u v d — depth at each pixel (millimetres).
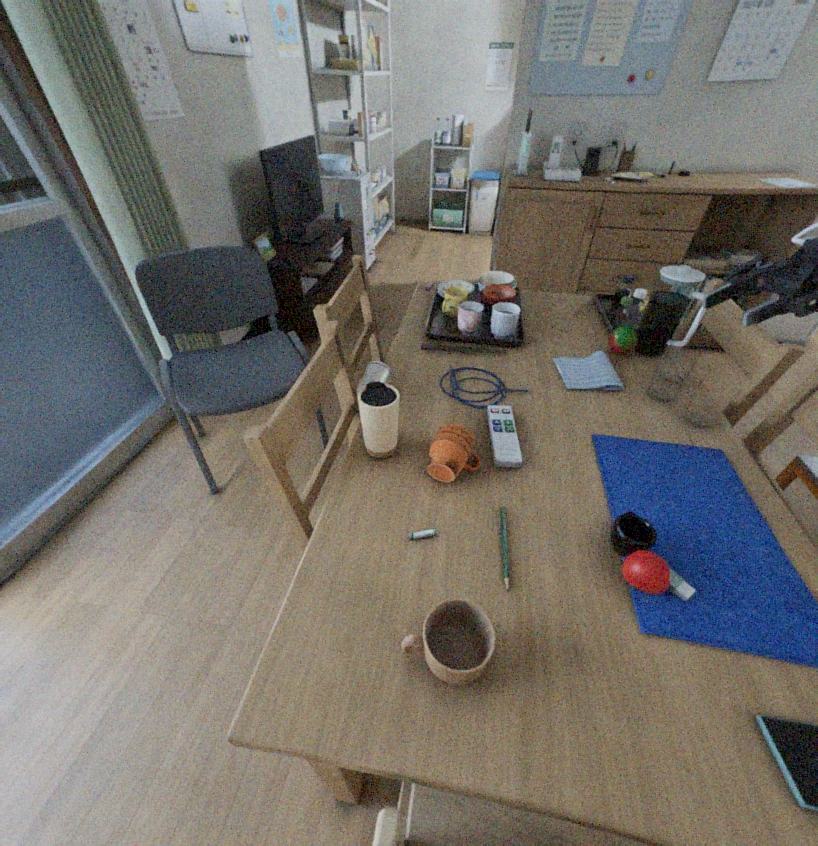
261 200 2606
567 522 721
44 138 1422
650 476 803
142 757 1065
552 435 895
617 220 2271
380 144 4485
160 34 1766
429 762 468
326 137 3295
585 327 1287
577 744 484
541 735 489
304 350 1648
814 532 1622
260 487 1734
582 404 982
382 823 371
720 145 2349
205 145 2066
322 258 3047
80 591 1385
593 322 1314
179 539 1537
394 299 3201
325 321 1071
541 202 2277
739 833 439
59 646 1260
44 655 1242
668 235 2282
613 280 2482
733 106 2245
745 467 833
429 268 3729
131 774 1042
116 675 1200
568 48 2184
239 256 1633
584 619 592
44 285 1441
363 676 531
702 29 2091
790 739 491
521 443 874
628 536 680
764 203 2485
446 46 3906
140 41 1673
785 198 2371
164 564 1459
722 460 841
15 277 1358
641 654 559
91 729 1109
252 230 2544
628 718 505
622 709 511
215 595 1376
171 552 1495
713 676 543
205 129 2057
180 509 1641
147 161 1594
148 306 1554
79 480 1633
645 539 654
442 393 1005
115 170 1481
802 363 2574
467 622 566
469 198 4686
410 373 1069
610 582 637
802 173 2385
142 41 1682
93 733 1103
